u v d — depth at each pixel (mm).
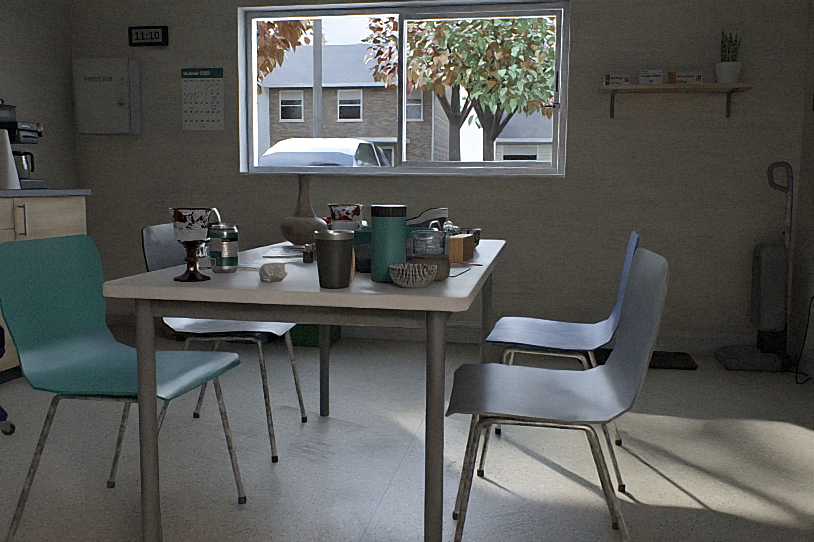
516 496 2280
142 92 4690
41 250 2007
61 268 2071
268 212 4624
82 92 4602
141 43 4619
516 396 1792
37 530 2028
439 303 1454
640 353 1713
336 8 4515
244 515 2132
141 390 1652
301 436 2797
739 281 4159
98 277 2212
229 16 4532
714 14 4033
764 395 3410
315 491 2302
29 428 2856
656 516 2152
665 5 4073
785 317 3914
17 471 2435
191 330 2558
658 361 4030
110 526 2055
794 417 3089
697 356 4175
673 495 2299
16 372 3566
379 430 2874
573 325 2718
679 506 2221
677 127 4130
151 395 1658
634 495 2296
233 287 1545
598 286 4304
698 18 4050
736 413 3135
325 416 3039
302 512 2155
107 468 2468
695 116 4107
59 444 2687
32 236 3560
